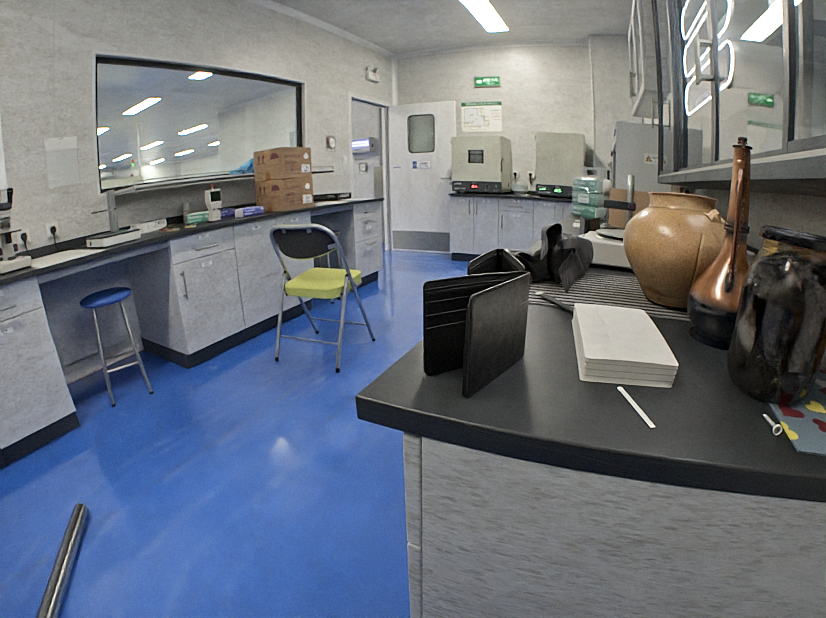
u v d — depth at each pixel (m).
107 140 7.776
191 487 1.311
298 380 2.173
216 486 1.334
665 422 0.286
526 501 0.311
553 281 0.712
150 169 15.167
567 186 4.212
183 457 1.478
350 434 1.703
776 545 0.214
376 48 4.648
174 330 2.216
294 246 2.154
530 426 0.301
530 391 0.353
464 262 5.012
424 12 3.486
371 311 3.273
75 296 1.972
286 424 1.765
